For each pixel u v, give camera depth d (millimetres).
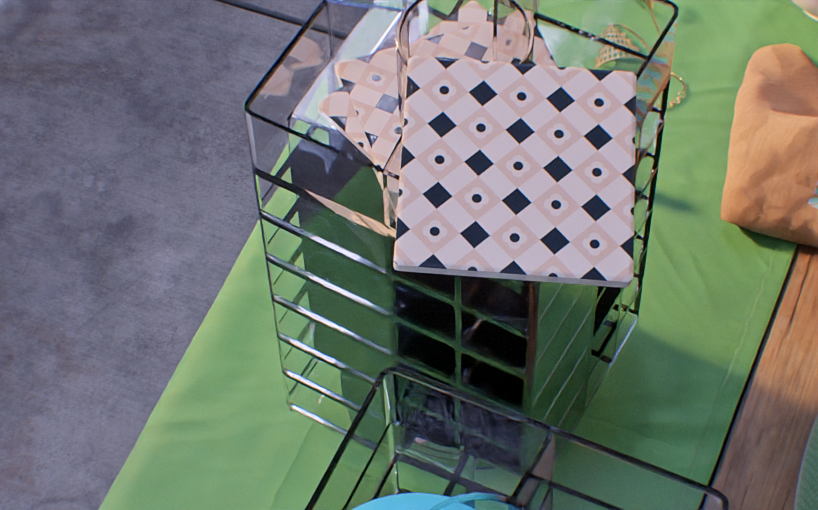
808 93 1205
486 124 835
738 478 1067
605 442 1080
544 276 809
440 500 748
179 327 2205
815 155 1133
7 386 2165
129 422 2136
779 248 1152
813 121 1133
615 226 818
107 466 2106
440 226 814
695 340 1117
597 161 830
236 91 2399
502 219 817
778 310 1129
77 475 2100
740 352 1112
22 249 2270
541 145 832
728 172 1155
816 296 1134
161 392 2157
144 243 2272
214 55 2432
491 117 836
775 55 1215
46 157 2346
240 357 1117
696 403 1094
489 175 825
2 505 2081
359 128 909
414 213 816
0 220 2294
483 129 834
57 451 2117
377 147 902
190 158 2341
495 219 817
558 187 824
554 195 823
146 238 2276
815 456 1051
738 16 1255
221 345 1121
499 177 825
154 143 2355
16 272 2252
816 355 1111
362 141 905
